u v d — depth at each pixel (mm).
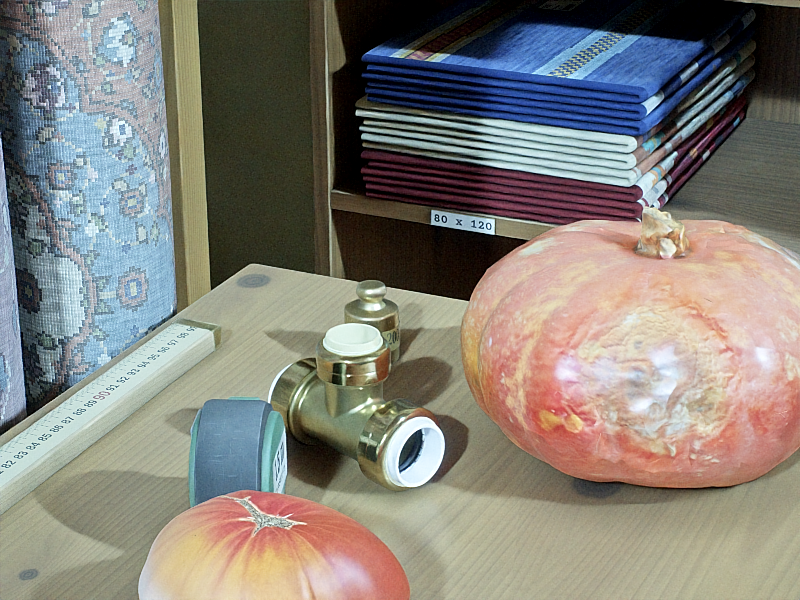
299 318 1107
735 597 833
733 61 2124
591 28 2053
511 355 895
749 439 877
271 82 2580
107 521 897
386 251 2191
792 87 2218
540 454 907
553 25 2066
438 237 2319
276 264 2680
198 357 1051
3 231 1063
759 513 899
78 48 1073
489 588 841
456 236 2368
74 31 1069
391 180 2001
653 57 1952
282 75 2569
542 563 860
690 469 880
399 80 1954
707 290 886
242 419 846
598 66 1925
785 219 1952
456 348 1068
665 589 840
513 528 888
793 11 2187
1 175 1060
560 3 2134
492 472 938
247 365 1050
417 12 2163
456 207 1980
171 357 1031
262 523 773
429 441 923
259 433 842
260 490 842
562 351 877
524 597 835
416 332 1088
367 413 919
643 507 905
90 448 963
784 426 880
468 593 838
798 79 2212
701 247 931
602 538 880
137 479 934
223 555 756
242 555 754
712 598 833
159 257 1148
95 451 960
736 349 870
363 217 2123
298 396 943
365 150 2009
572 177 1912
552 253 930
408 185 1993
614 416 873
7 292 1071
